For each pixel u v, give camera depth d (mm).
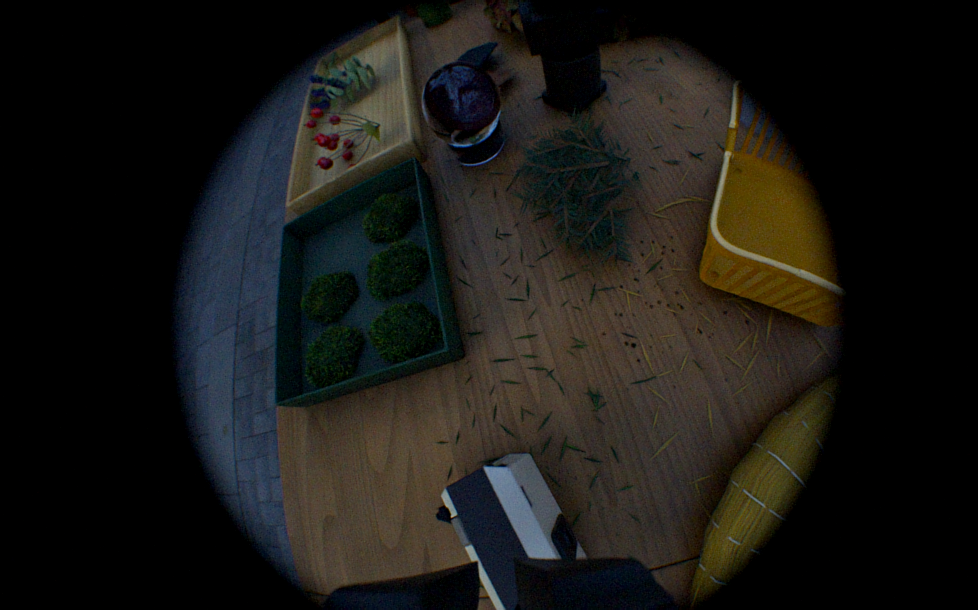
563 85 279
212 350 1575
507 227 287
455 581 95
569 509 208
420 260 286
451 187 320
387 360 277
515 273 271
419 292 289
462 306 276
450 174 326
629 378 222
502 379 247
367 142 378
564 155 267
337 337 281
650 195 258
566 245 240
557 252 266
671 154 264
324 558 242
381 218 305
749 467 159
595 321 240
